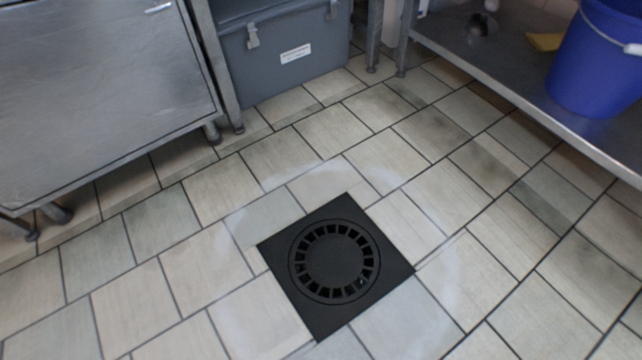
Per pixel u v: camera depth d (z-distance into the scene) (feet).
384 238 2.687
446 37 3.265
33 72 1.854
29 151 2.150
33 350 2.181
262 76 3.511
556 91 2.562
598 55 2.104
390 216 2.807
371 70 4.037
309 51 3.626
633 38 1.901
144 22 2.054
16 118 1.965
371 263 2.790
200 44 3.717
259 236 2.735
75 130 2.259
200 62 2.532
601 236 2.574
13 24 1.660
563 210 2.753
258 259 2.608
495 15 3.601
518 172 3.040
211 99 2.852
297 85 3.926
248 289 2.456
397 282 2.453
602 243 2.534
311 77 3.966
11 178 2.199
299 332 2.250
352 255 2.612
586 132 2.377
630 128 2.390
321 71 3.991
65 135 2.235
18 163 2.159
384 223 2.769
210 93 2.829
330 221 2.813
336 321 2.293
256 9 2.999
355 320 2.290
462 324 2.223
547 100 2.624
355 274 2.518
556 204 2.796
